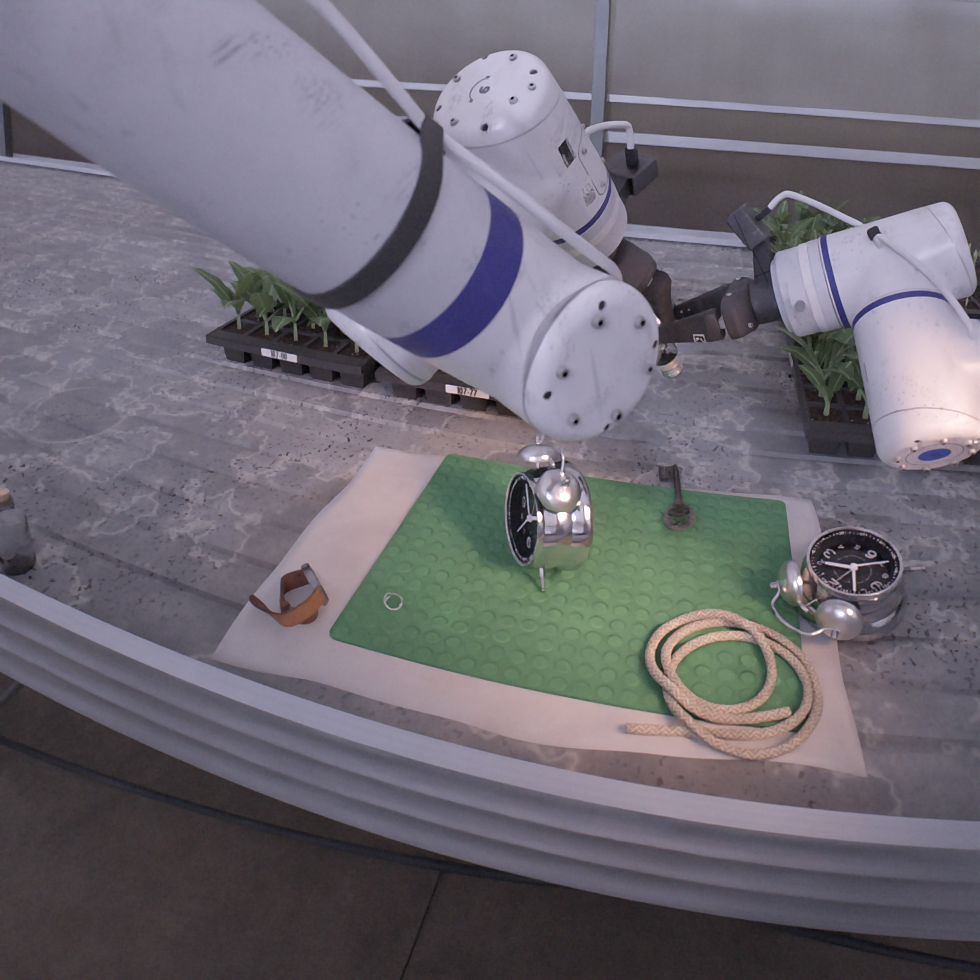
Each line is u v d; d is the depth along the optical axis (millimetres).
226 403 1081
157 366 1176
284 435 1009
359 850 855
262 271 1296
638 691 593
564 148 552
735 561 779
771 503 892
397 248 320
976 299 1512
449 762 492
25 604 588
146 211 2155
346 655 621
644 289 672
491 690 593
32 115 249
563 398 385
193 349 1256
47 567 672
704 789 492
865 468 972
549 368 377
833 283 689
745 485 940
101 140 255
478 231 355
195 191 277
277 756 533
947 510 861
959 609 681
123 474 867
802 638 659
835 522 852
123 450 916
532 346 377
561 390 383
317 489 888
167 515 796
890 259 664
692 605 709
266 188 285
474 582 736
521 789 474
